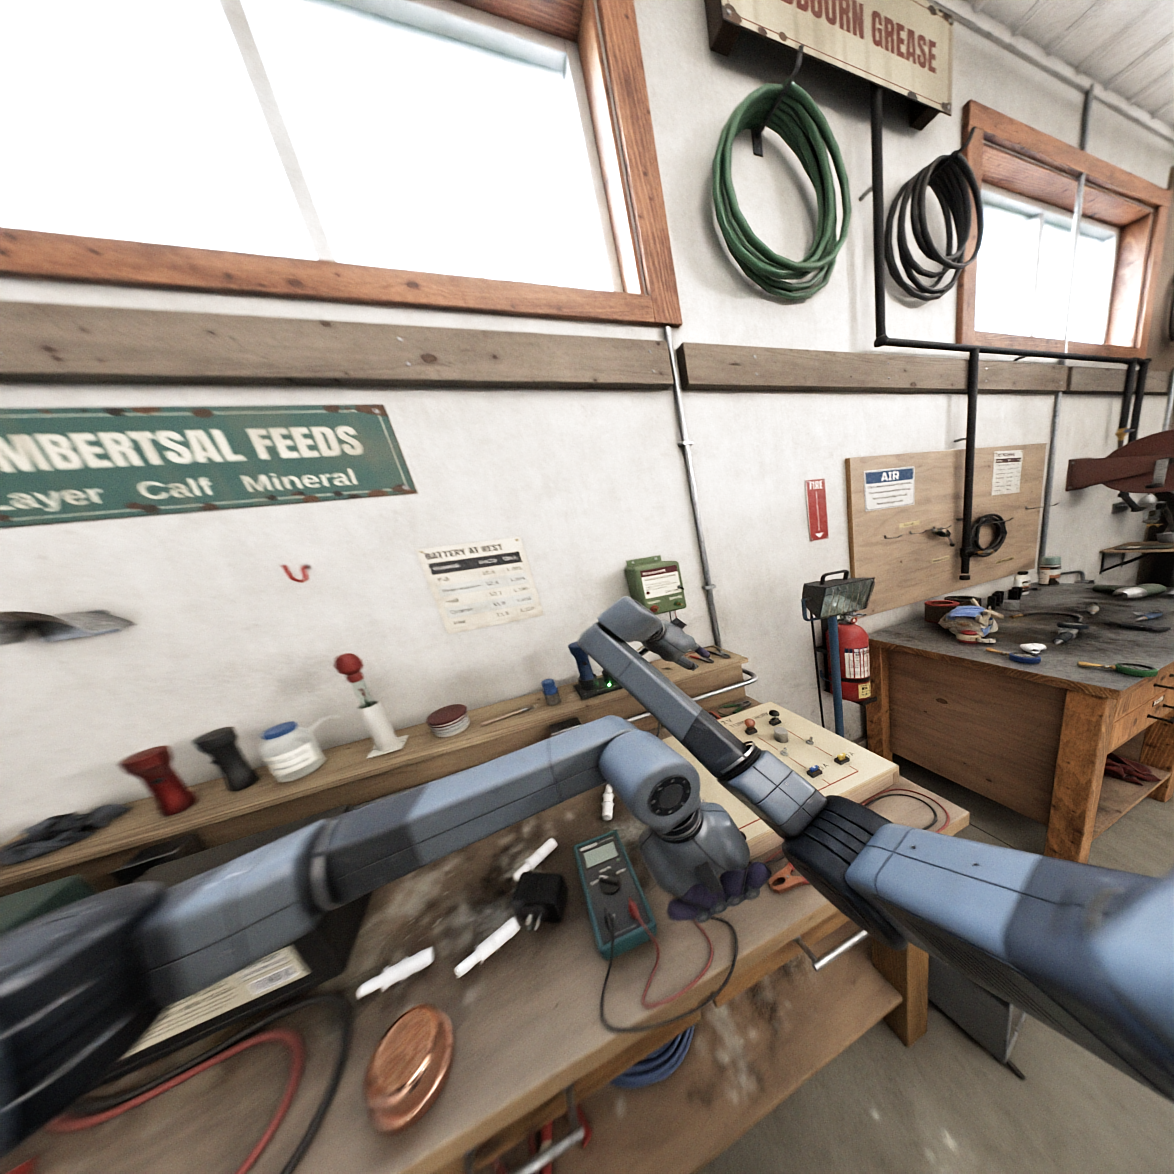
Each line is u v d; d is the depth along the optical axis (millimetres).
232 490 668
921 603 1505
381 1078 323
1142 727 953
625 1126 588
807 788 358
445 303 721
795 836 333
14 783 636
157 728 693
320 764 704
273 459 681
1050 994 154
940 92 1000
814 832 328
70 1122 344
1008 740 1063
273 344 628
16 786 638
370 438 729
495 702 924
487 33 756
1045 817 1038
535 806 326
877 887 243
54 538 602
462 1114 318
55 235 536
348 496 733
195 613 683
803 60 913
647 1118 593
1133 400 1848
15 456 569
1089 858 1041
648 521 988
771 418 1072
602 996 385
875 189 1000
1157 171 1561
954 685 1153
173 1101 352
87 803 676
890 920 255
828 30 853
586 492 911
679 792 297
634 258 853
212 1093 354
